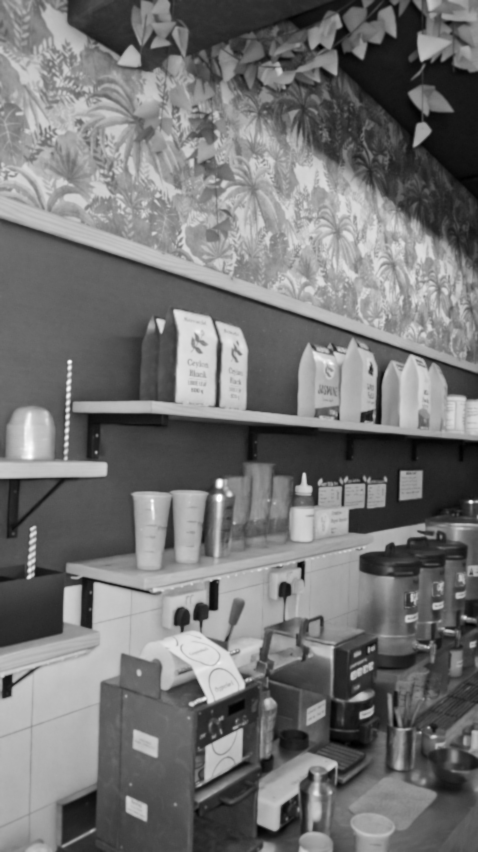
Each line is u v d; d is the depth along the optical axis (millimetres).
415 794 1872
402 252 3103
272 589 2269
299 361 2412
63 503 1596
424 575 2569
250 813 1586
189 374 1610
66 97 1579
